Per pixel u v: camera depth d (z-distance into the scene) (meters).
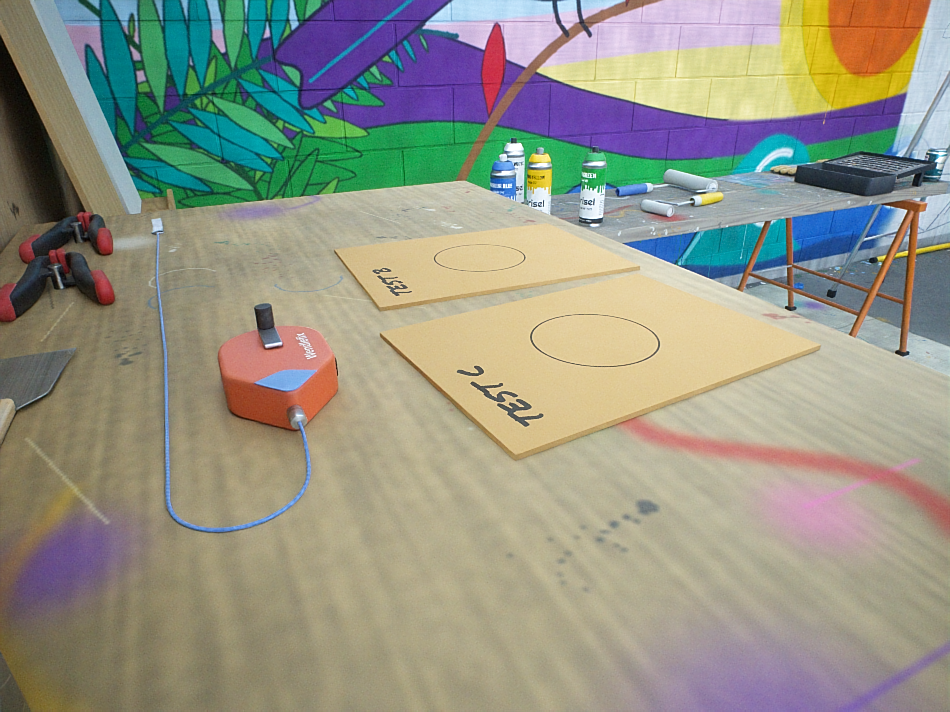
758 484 0.331
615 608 0.259
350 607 0.261
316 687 0.228
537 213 0.887
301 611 0.259
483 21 2.158
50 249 0.730
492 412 0.393
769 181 2.268
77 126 1.166
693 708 0.219
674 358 0.458
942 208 3.734
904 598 0.261
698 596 0.264
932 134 3.423
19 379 0.438
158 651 0.242
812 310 2.918
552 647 0.242
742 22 2.607
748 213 1.860
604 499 0.322
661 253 2.916
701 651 0.240
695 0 2.472
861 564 0.279
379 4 1.994
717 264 3.102
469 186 1.069
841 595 0.263
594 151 1.648
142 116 1.840
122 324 0.539
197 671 0.234
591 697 0.223
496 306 0.555
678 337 0.492
